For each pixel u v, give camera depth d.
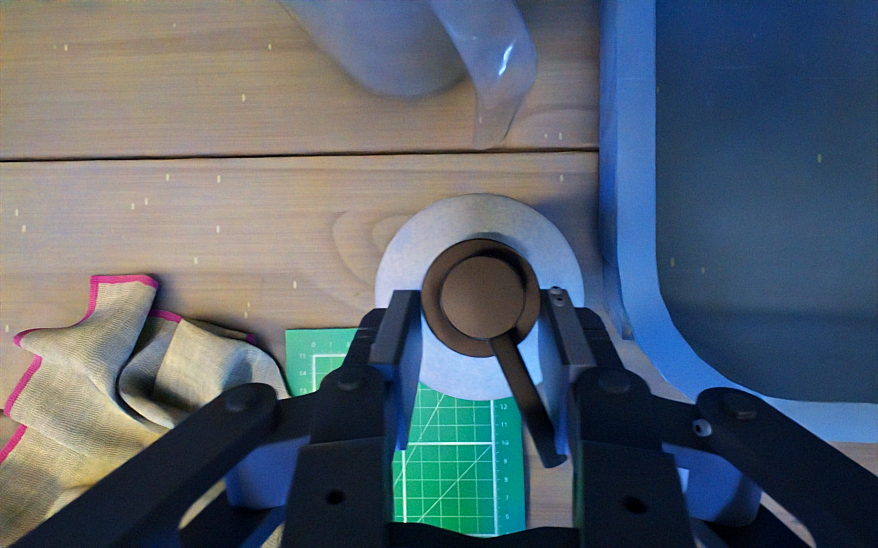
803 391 0.158
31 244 0.301
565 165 0.283
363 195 0.289
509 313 0.107
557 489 0.274
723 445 0.077
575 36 0.286
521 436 0.274
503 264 0.108
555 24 0.287
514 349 0.110
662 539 0.055
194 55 0.300
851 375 0.172
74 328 0.266
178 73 0.300
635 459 0.066
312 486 0.064
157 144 0.299
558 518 0.273
